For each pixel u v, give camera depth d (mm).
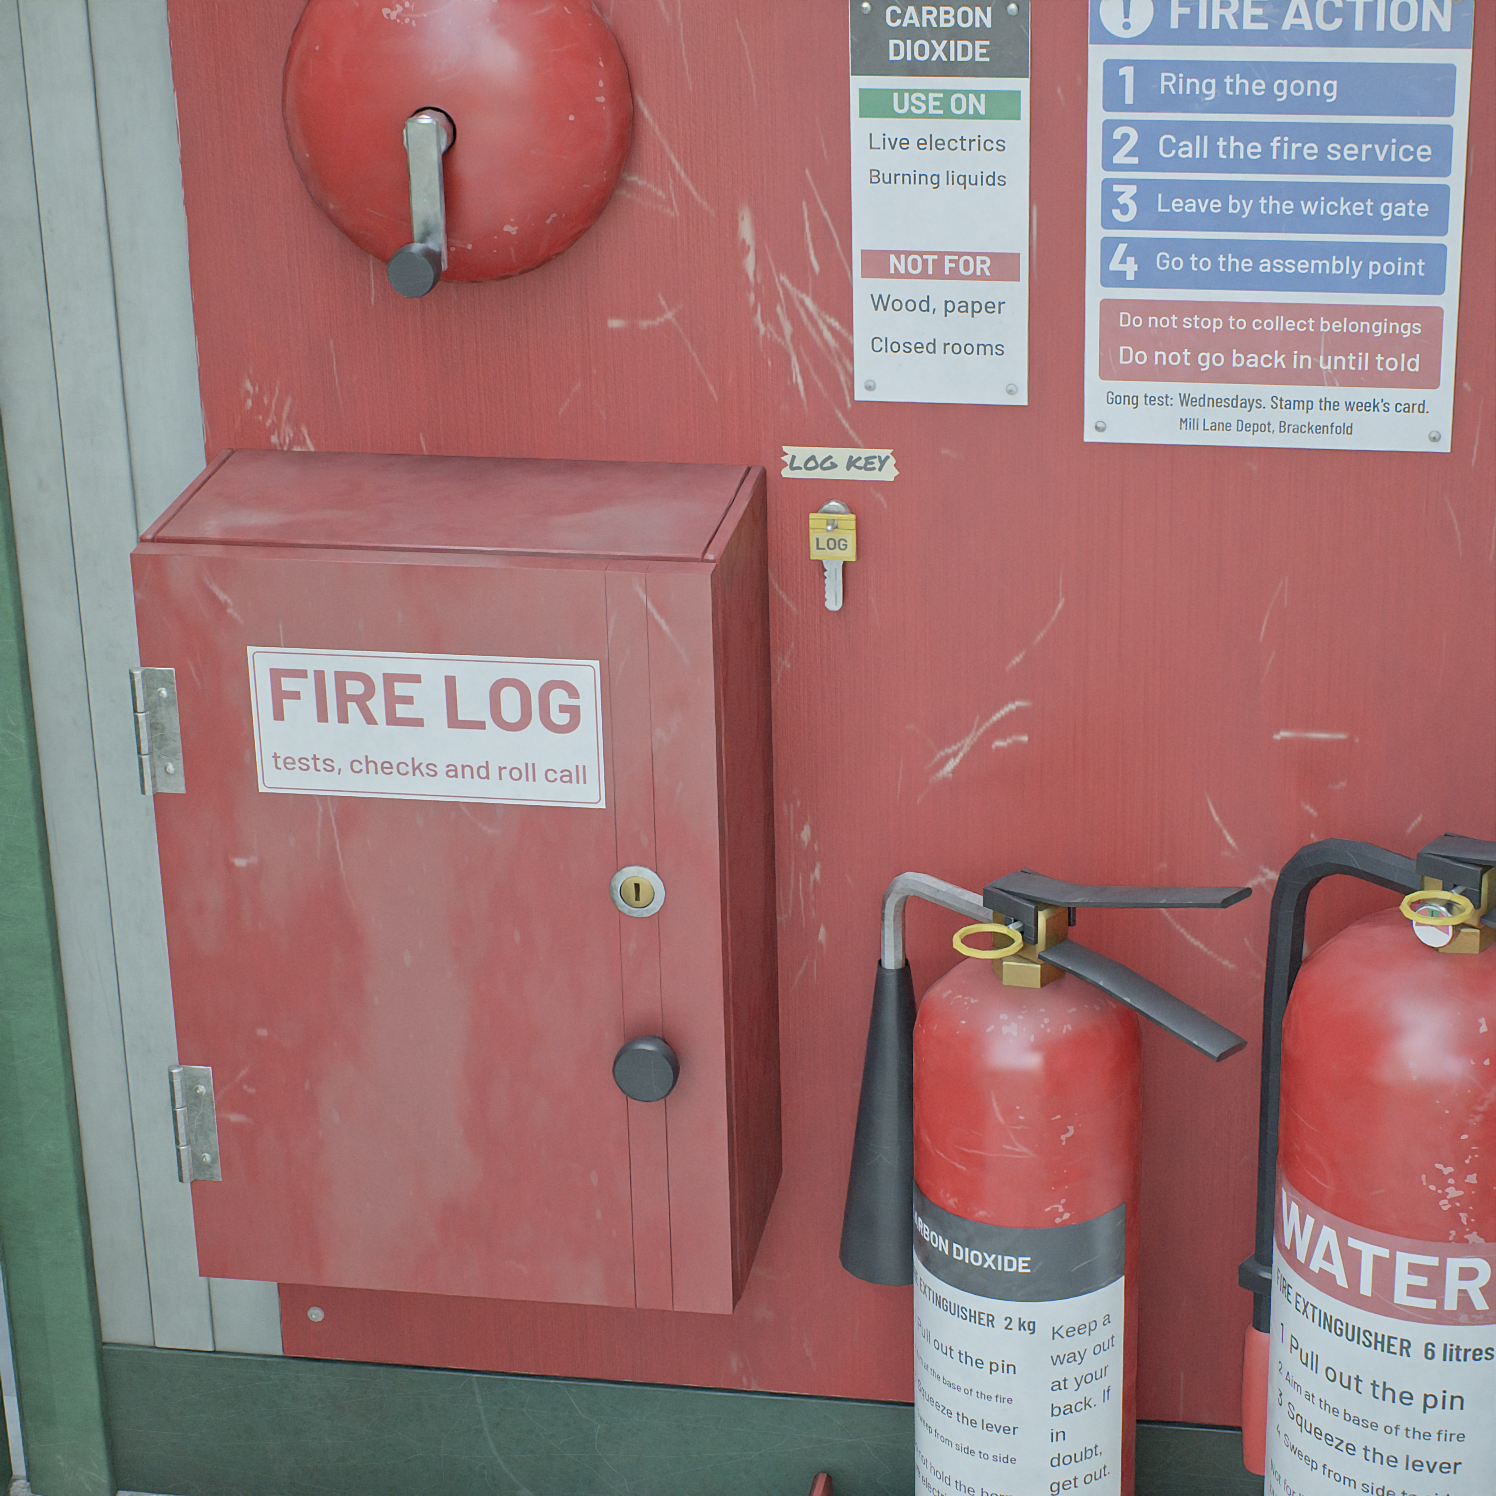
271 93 1773
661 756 1710
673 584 1675
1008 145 1718
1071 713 1827
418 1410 2076
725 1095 1775
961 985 1758
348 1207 1838
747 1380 2015
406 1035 1793
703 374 1791
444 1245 1837
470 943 1767
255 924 1783
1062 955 1732
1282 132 1694
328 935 1778
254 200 1796
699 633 1682
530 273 1786
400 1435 2085
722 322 1779
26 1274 2073
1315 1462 1773
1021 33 1697
